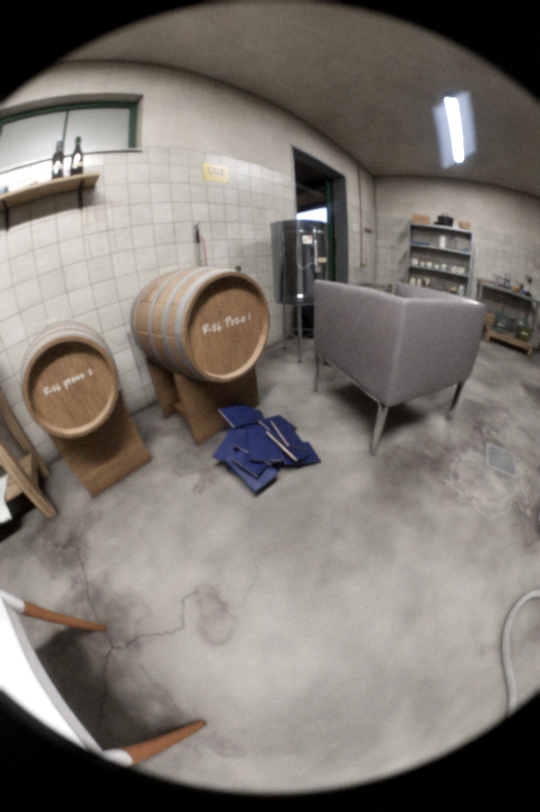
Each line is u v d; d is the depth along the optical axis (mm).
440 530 668
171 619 480
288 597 563
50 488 877
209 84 694
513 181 1211
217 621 492
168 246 1258
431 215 2740
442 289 3294
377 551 661
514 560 437
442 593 464
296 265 1578
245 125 1132
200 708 228
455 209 2387
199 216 1317
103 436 866
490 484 770
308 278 1626
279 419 1264
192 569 645
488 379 1596
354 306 932
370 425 1247
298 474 1005
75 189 649
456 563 536
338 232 2919
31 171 387
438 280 3269
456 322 781
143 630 427
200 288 784
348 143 1898
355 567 625
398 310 702
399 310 698
